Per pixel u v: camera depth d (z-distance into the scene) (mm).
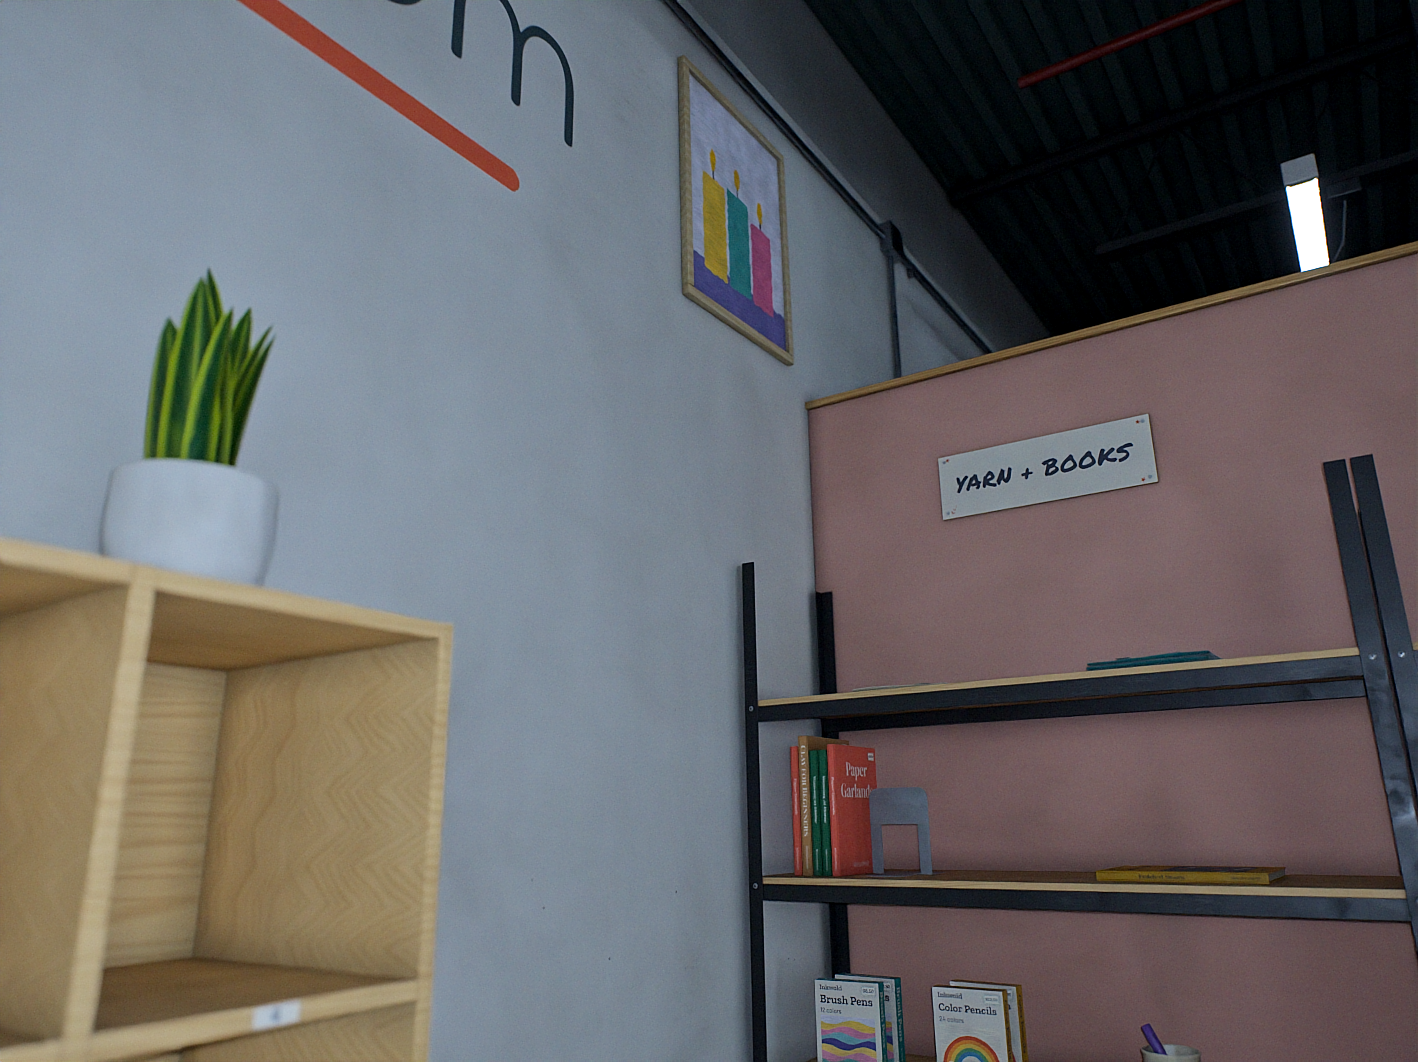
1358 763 1754
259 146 1307
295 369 1297
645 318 2004
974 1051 1764
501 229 1682
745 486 2230
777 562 2296
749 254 2415
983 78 3666
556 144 1850
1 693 801
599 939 1598
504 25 1779
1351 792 1751
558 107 1875
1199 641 1938
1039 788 2041
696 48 2379
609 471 1822
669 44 2272
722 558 2099
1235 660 1574
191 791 1087
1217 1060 1771
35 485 1016
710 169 2319
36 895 701
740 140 2475
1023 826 2041
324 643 973
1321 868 1750
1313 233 2822
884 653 2295
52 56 1101
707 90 2370
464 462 1522
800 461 2480
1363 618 1490
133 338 1125
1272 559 1900
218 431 987
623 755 1723
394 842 929
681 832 1824
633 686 1777
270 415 1255
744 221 2421
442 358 1519
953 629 2216
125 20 1180
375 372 1406
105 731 699
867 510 2401
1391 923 1680
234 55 1298
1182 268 4966
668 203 2152
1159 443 2062
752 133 2528
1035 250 4723
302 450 1286
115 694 703
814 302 2710
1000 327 4658
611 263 1936
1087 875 1832
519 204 1732
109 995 816
